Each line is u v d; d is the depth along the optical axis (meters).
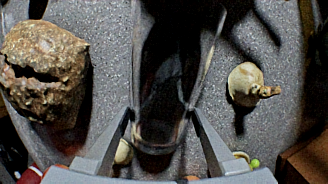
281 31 0.152
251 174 0.053
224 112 0.184
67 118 0.144
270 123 0.189
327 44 0.109
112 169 0.217
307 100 0.178
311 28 0.145
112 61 0.170
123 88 0.178
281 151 0.205
